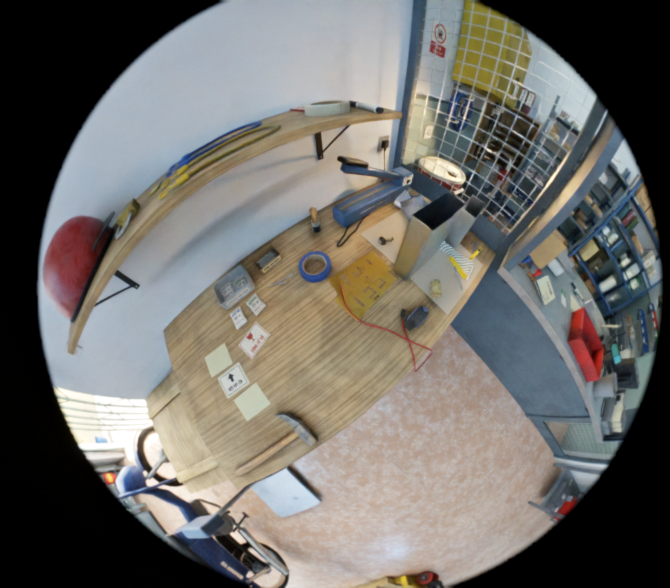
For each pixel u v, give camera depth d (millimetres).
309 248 650
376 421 1023
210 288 581
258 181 462
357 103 294
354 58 261
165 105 111
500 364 993
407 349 491
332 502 709
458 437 913
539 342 621
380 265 614
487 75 288
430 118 657
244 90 215
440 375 1146
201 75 114
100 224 109
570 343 341
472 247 660
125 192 165
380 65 310
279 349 492
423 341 500
